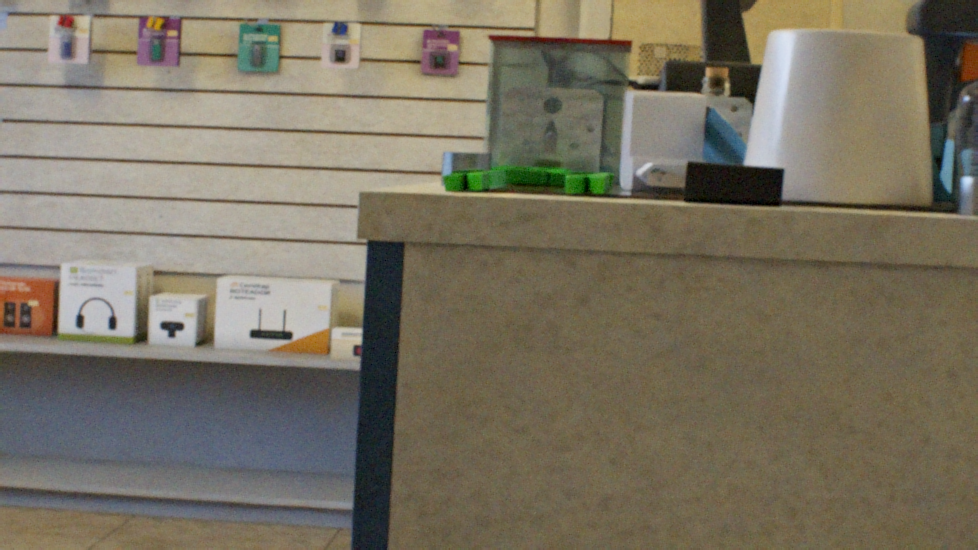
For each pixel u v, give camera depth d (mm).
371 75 4281
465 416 804
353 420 4345
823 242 784
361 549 811
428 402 805
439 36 4262
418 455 807
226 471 4318
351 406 4343
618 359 798
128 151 4330
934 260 781
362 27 4155
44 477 4111
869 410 792
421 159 4286
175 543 3802
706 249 788
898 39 854
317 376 4344
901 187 852
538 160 1146
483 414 804
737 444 797
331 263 4316
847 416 793
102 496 4082
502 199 792
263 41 4266
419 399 805
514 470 804
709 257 793
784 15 3235
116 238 4346
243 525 4025
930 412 791
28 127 4343
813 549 798
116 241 4346
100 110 4328
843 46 849
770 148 865
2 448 4408
